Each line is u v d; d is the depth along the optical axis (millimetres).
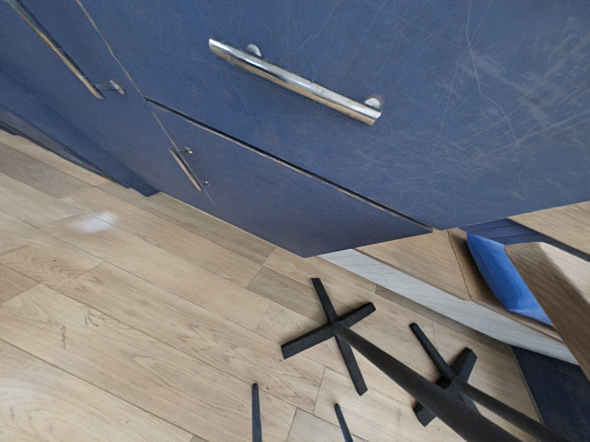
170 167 367
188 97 159
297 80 83
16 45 201
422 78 82
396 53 78
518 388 681
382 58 82
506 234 580
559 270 119
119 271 547
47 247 533
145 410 385
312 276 745
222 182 317
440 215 158
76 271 515
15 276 468
